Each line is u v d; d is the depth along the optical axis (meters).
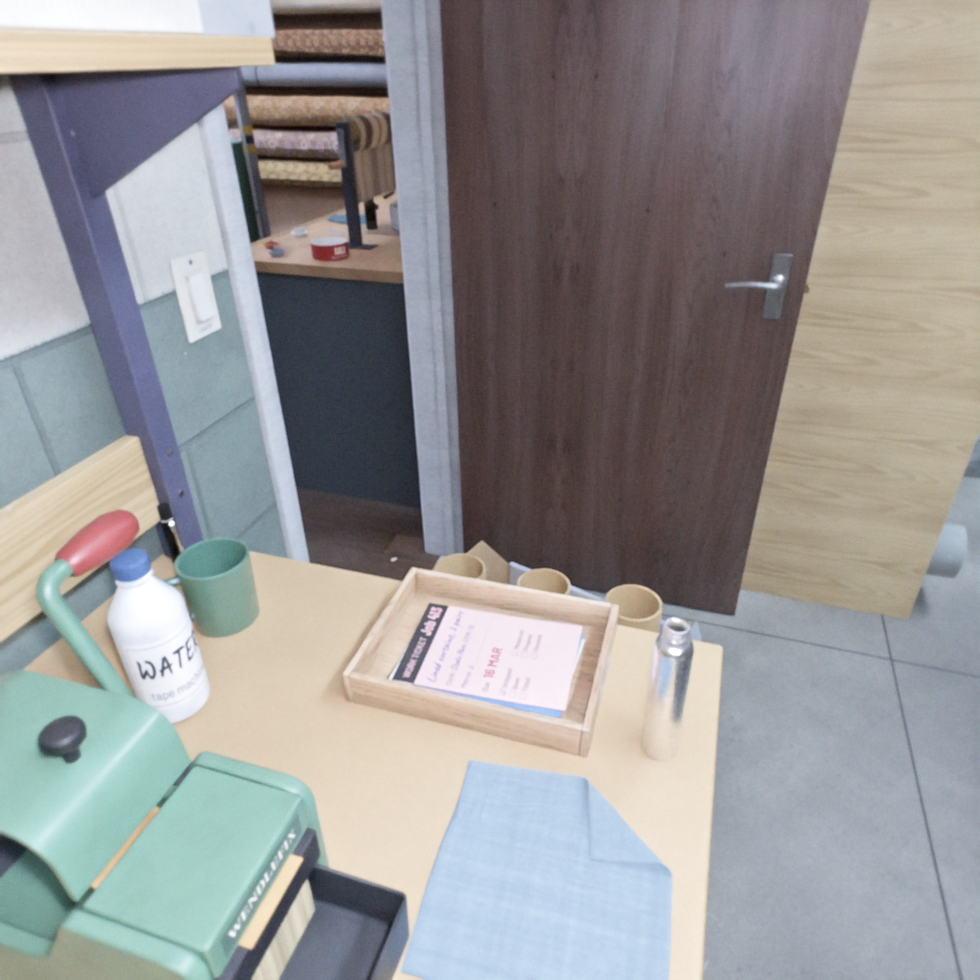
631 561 2.213
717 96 1.545
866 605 2.209
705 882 0.601
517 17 1.580
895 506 2.026
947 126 1.575
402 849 0.627
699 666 0.806
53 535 0.794
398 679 0.781
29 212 0.768
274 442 1.229
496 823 0.646
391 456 2.670
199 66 0.576
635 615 1.032
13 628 0.765
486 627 0.850
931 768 1.748
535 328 1.923
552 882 0.600
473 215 1.821
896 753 1.784
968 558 2.448
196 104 0.670
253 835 0.478
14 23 0.461
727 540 2.078
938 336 1.781
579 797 0.667
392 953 0.505
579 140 1.664
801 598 2.267
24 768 0.459
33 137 0.723
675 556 2.157
